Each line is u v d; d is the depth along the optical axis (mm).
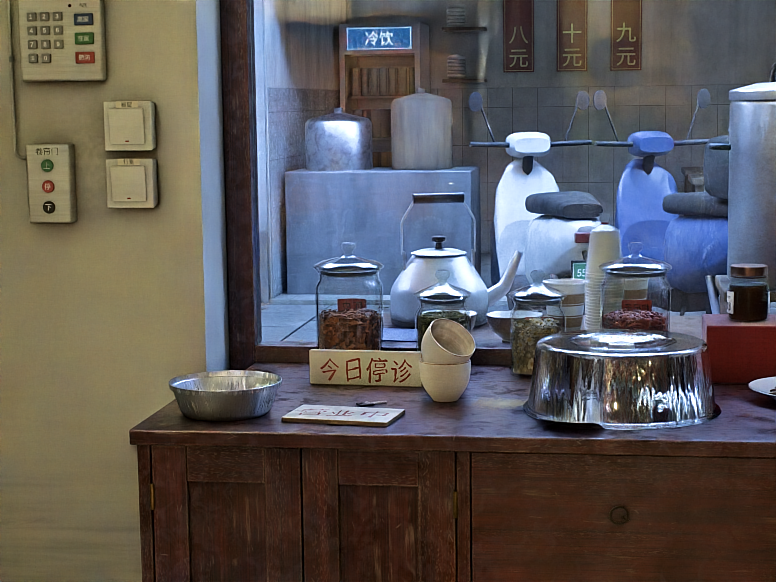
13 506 2805
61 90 2690
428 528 2248
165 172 2681
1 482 2803
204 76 2692
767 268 2612
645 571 2208
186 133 2666
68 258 2728
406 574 2271
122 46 2663
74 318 2741
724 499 2178
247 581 2309
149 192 2655
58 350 2753
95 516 2784
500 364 2798
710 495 2180
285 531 2282
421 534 2251
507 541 2233
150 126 2640
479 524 2236
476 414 2360
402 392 2547
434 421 2313
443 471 2234
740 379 2583
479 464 2224
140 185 2650
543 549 2226
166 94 2663
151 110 2640
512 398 2483
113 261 2716
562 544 2221
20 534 2810
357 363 2610
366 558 2277
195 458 2288
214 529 2307
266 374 2460
